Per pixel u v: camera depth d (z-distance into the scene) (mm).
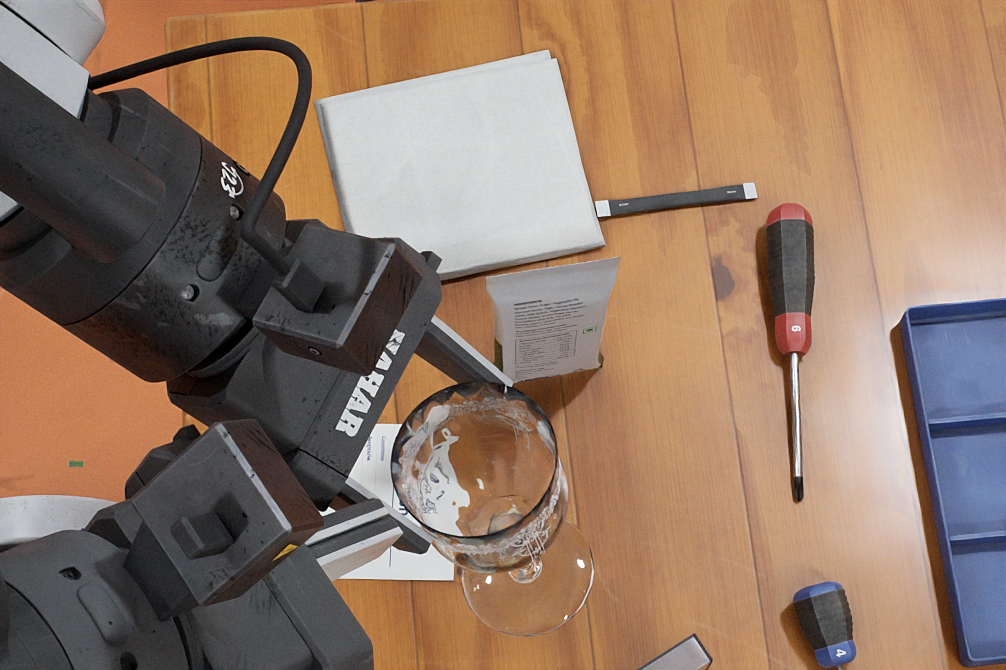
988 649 1136
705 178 1237
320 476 693
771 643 1137
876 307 1210
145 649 570
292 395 685
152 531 555
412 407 1180
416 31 1268
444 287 1207
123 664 566
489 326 1199
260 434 559
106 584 572
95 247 599
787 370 1194
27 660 540
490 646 1132
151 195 598
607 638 1135
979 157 1247
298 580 639
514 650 1131
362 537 689
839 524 1162
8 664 536
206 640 603
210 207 639
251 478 541
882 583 1150
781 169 1241
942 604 1147
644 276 1213
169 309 639
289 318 610
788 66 1266
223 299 645
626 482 1167
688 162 1241
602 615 1140
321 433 692
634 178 1236
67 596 562
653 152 1242
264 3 2139
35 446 1961
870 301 1211
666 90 1258
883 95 1260
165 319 641
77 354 1995
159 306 638
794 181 1238
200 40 1261
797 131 1250
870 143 1248
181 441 660
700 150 1244
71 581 567
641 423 1180
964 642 1119
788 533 1159
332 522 683
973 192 1239
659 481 1168
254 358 673
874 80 1264
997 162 1246
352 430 700
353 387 699
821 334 1203
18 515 1730
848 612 1123
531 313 1038
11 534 1725
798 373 1182
